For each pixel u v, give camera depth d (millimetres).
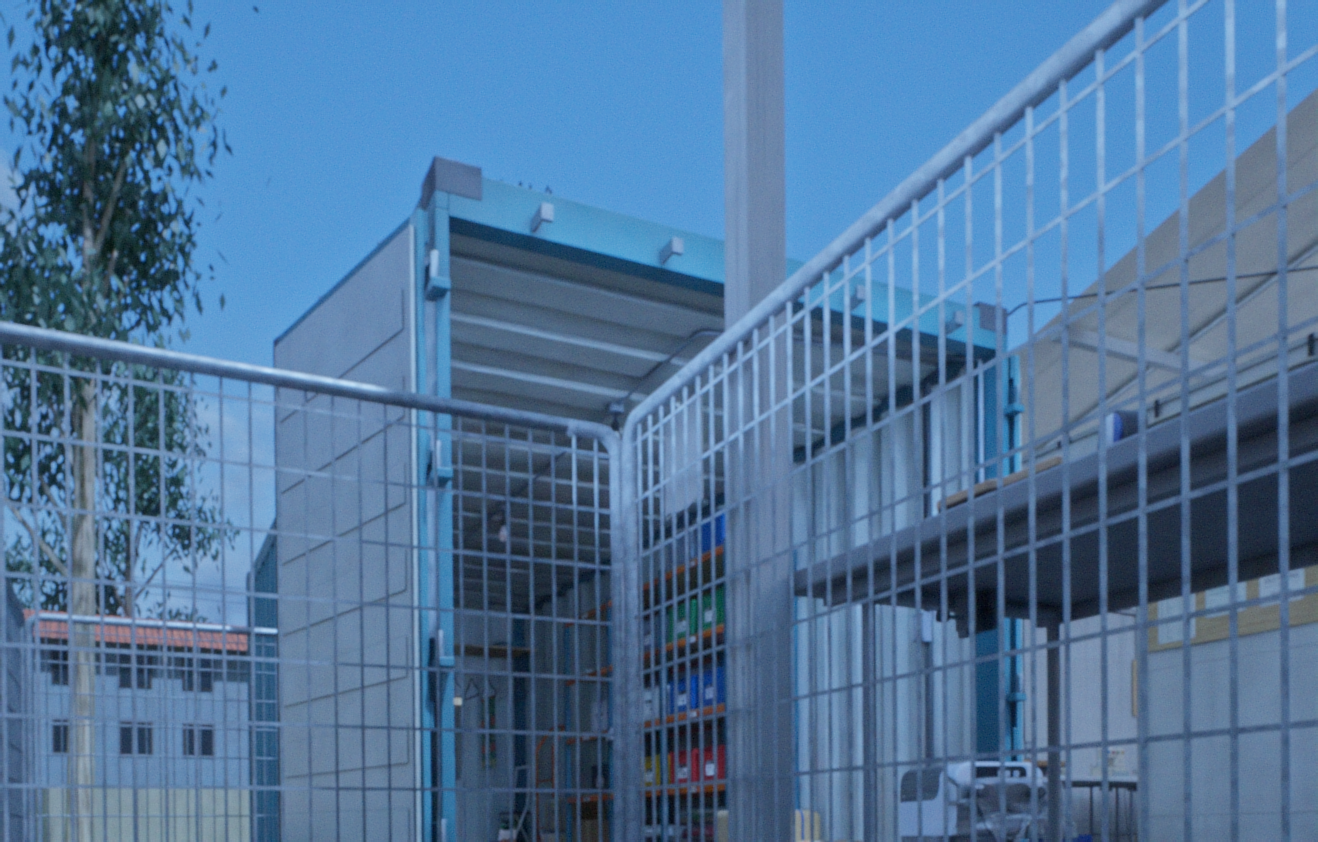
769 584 1847
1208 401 1191
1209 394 5293
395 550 3488
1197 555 1646
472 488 6390
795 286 1659
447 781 3433
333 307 3816
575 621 2250
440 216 3418
